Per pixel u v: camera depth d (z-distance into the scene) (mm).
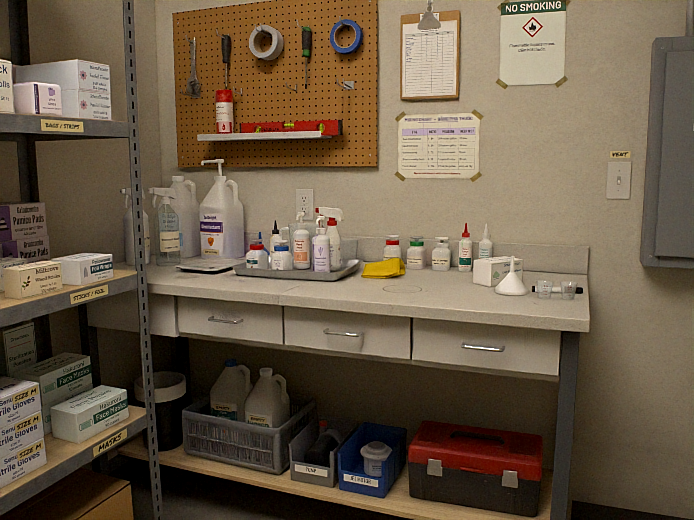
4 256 1618
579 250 1885
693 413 1844
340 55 2071
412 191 2073
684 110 1637
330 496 1861
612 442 1948
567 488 1459
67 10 1937
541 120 1886
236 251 2232
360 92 2064
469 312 1450
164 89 2381
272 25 2147
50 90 1399
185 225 2241
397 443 1941
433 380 2146
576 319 1362
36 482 1385
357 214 2159
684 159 1656
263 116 2212
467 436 1852
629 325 1878
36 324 1891
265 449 1991
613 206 1845
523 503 1725
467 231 1945
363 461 2075
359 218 2159
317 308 1599
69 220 2004
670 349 1843
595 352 1928
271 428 1963
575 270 1898
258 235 2300
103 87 1569
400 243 2098
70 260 1519
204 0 2258
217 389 2156
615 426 1937
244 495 2259
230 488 2308
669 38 1638
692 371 1828
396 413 2217
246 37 2191
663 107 1668
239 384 2161
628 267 1855
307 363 2324
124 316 1894
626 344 1889
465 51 1940
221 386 2156
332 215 1939
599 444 1964
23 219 1676
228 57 2203
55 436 1588
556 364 1427
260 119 2219
